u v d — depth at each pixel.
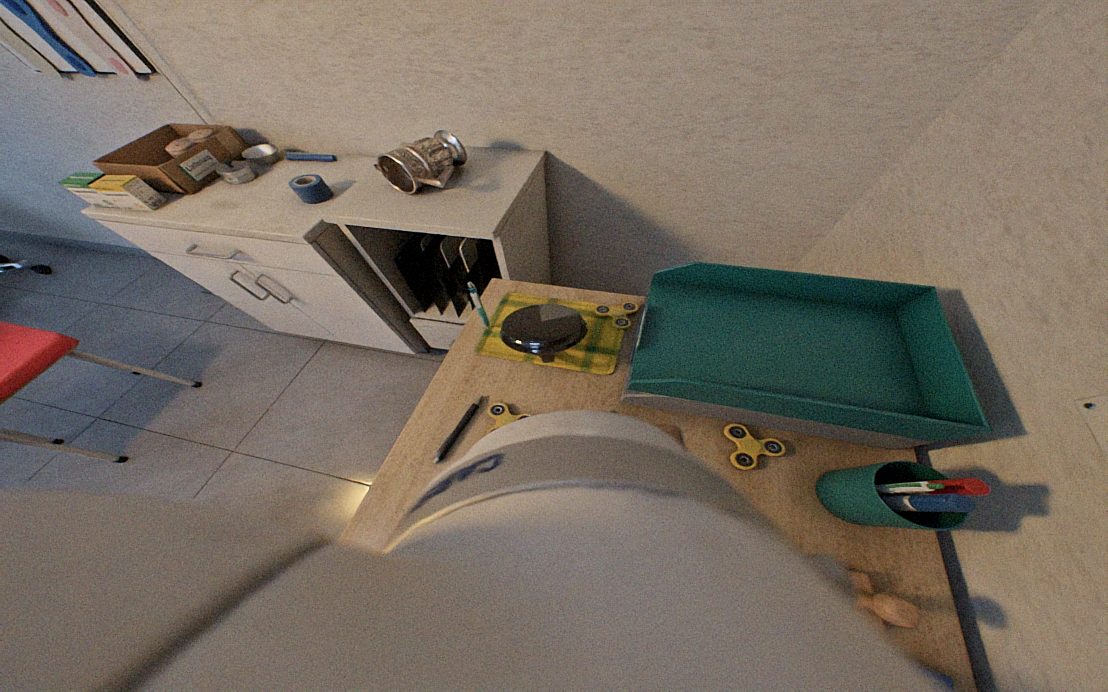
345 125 0.922
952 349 0.429
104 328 1.667
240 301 1.245
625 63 0.666
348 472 1.202
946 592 0.387
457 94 0.786
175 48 0.830
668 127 0.754
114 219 0.886
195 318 1.672
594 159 0.859
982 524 0.401
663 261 1.131
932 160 0.624
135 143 0.929
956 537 0.423
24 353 0.997
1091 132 0.401
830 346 0.504
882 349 0.496
